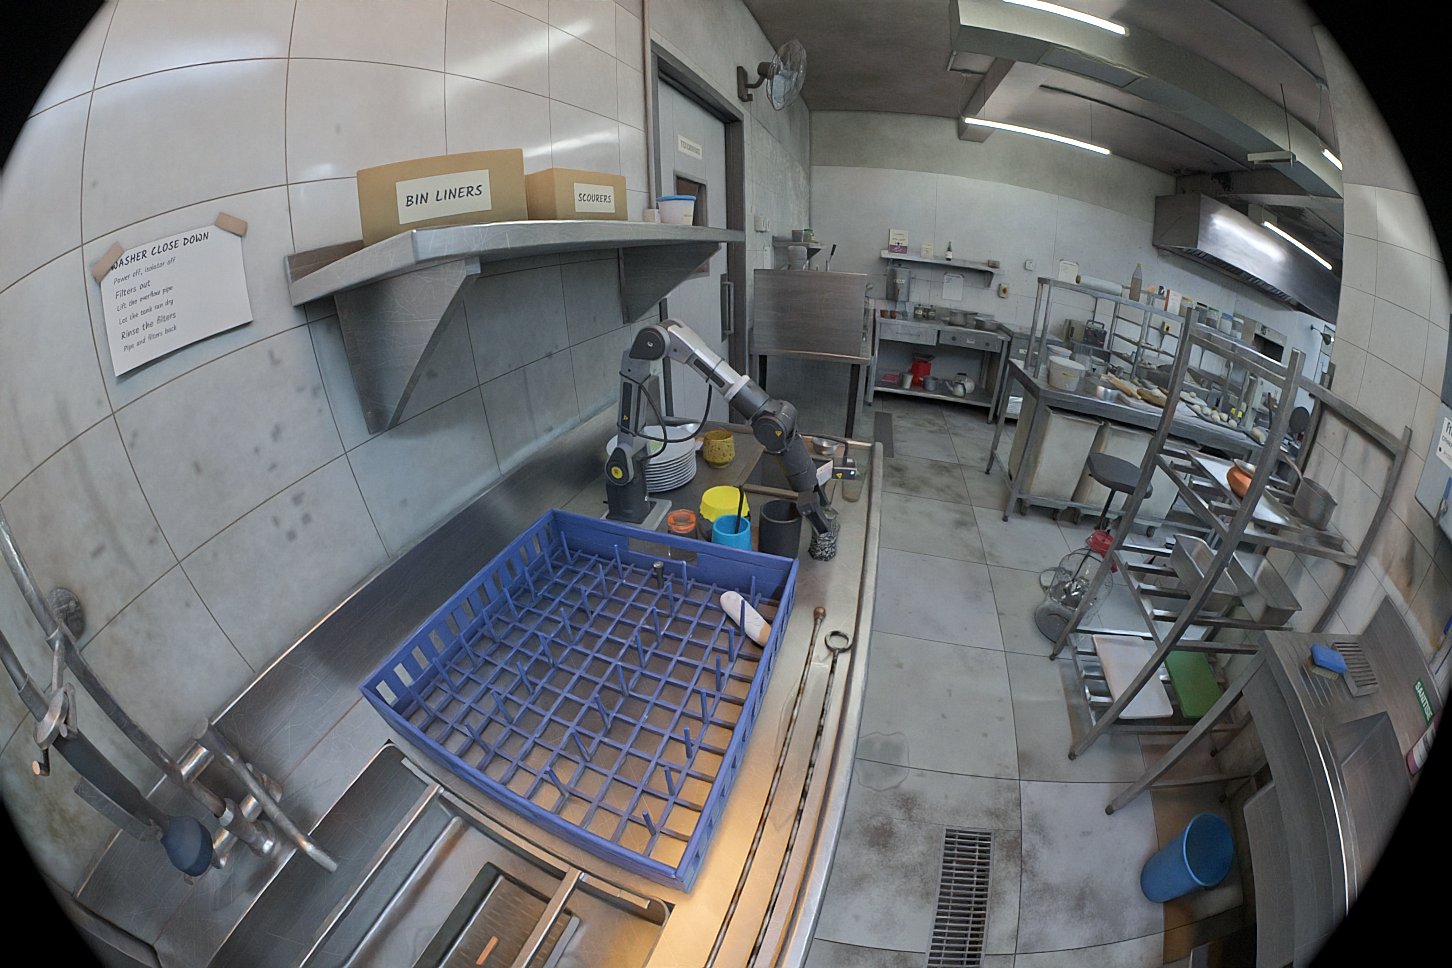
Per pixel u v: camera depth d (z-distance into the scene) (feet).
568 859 1.270
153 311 0.713
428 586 2.258
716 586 2.600
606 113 2.978
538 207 1.805
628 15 2.724
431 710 1.770
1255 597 2.315
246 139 0.815
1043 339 6.453
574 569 2.731
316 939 0.687
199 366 0.978
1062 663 4.696
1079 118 6.583
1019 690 4.492
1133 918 1.619
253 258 1.082
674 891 1.183
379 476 1.966
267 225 1.088
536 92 2.233
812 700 1.910
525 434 3.044
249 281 1.099
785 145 8.824
